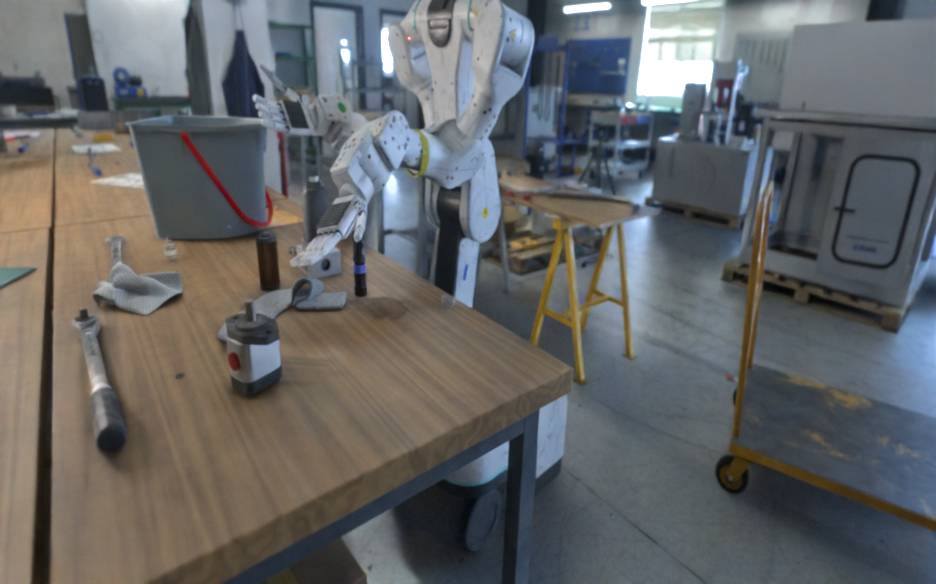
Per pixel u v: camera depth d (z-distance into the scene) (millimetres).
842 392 2266
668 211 6264
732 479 1977
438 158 1280
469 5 1331
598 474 2078
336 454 672
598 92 11139
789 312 3634
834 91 4330
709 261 4615
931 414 2544
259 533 564
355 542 1739
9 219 1598
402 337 975
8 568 506
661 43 9882
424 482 759
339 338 963
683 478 2074
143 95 7253
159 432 700
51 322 1623
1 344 901
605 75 10928
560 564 1687
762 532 1837
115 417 665
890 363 3005
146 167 1395
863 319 3521
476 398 800
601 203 2794
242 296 1124
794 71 4535
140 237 1478
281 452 672
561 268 4312
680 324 3393
